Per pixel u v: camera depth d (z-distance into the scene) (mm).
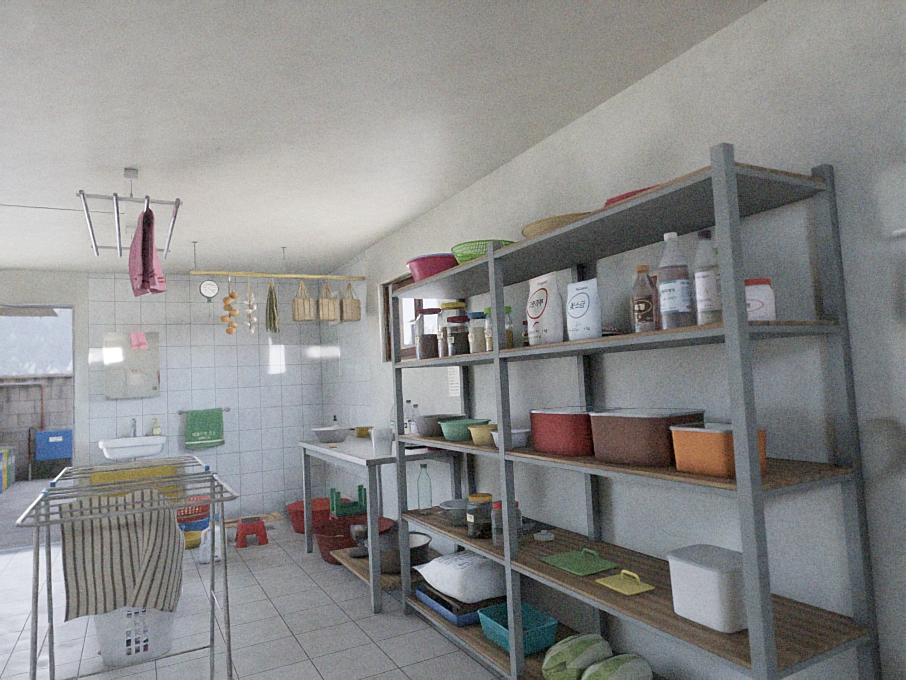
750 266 1845
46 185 3021
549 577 2021
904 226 1477
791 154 1727
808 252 1687
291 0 1673
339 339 5493
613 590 1866
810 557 1692
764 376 1808
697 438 1558
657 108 2162
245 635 2942
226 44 1870
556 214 2680
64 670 2661
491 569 2756
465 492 3348
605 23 1859
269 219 3829
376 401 4680
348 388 5281
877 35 1525
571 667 2104
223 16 1729
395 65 2044
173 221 3166
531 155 2841
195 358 5494
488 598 2746
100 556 1608
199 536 4817
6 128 2369
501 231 3078
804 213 1695
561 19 1827
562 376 2656
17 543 5082
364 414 4925
